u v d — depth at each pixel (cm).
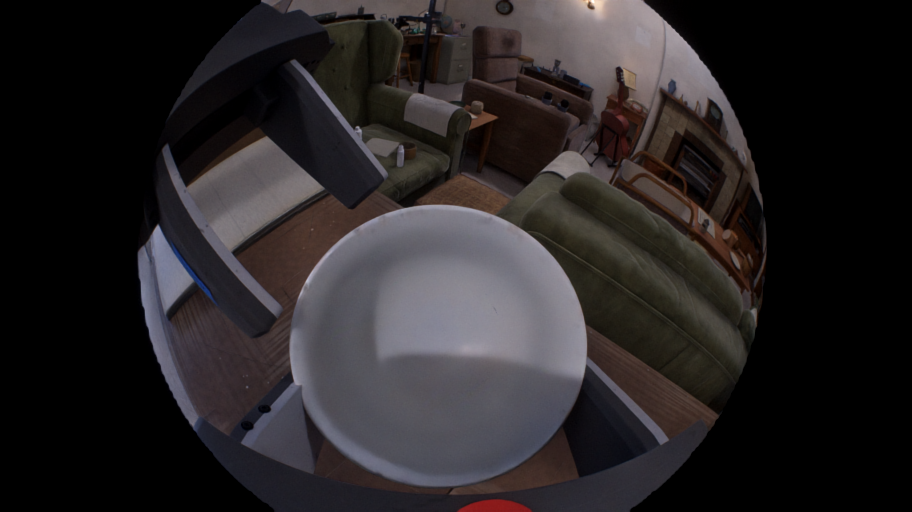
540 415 7.6
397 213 7.6
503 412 9.0
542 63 307.0
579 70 283.8
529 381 9.0
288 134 9.1
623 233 51.6
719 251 124.6
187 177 6.9
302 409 6.4
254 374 30.8
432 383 11.0
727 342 35.6
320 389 7.1
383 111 143.8
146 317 75.7
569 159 108.3
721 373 34.5
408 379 10.9
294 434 5.6
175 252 5.2
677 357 43.1
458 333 11.7
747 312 37.4
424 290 11.4
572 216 53.0
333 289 7.8
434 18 175.1
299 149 9.5
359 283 9.0
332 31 104.1
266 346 34.1
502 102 173.3
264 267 42.9
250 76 6.3
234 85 5.8
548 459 29.1
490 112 182.5
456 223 8.0
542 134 170.1
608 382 7.0
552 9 246.3
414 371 11.2
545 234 51.9
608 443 5.1
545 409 7.6
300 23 6.8
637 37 202.2
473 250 9.0
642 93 248.7
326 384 7.4
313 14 193.2
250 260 43.2
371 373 10.1
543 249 7.8
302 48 7.7
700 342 38.5
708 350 37.3
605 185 53.8
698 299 43.1
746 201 173.8
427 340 11.6
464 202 125.1
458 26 315.7
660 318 43.2
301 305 7.0
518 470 28.0
